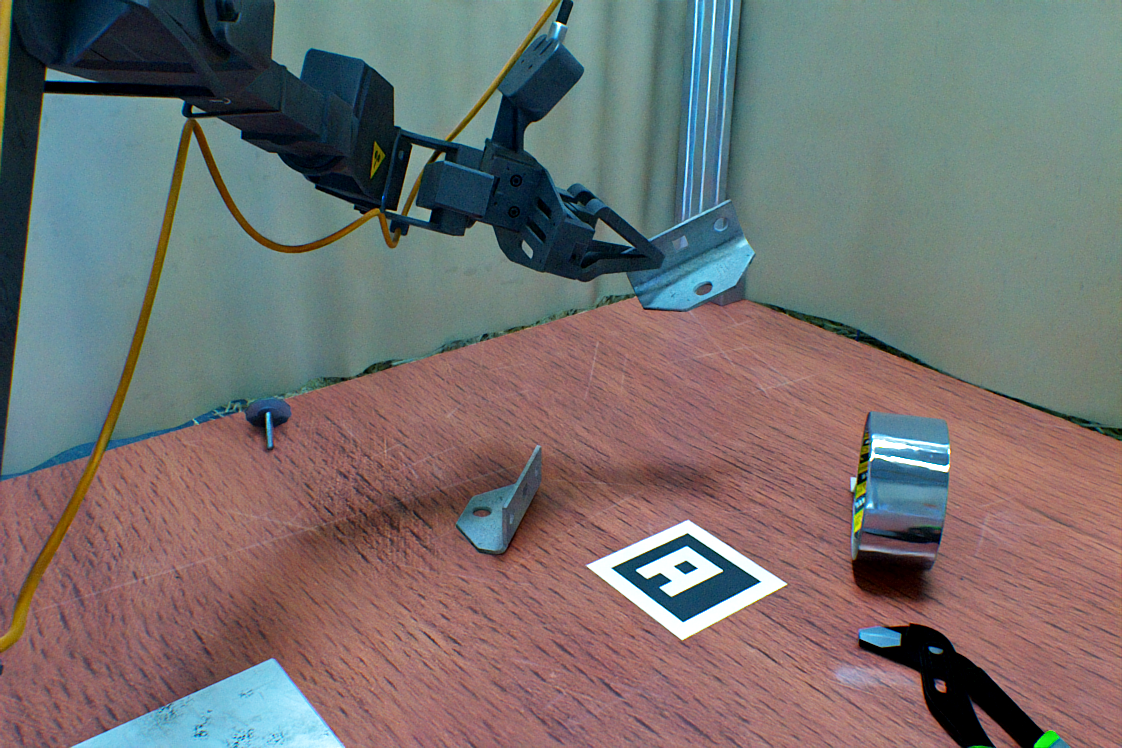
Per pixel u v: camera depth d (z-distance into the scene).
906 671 0.597
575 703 0.571
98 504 0.754
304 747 0.525
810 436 0.857
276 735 0.533
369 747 0.541
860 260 1.046
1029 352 0.904
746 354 1.011
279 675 0.574
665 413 0.894
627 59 1.052
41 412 0.797
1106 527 0.736
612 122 1.073
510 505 0.690
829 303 1.089
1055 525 0.738
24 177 0.296
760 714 0.565
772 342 1.038
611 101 1.062
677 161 1.144
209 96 0.360
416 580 0.673
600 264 0.696
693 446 0.840
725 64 1.065
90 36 0.300
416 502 0.759
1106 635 0.628
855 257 1.050
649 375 0.964
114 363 0.819
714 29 1.035
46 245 0.767
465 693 0.578
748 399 0.920
